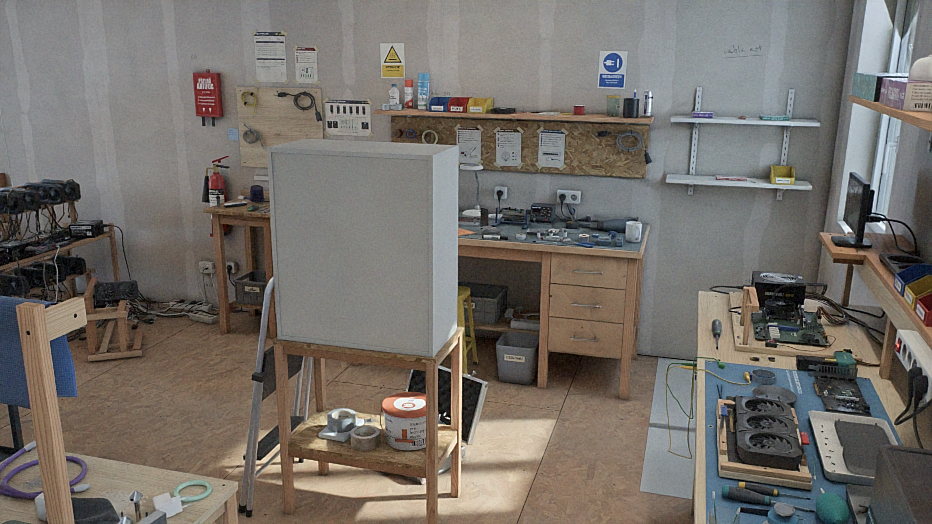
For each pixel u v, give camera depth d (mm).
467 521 3072
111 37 5183
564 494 3263
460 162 4718
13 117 5560
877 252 2463
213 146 5178
